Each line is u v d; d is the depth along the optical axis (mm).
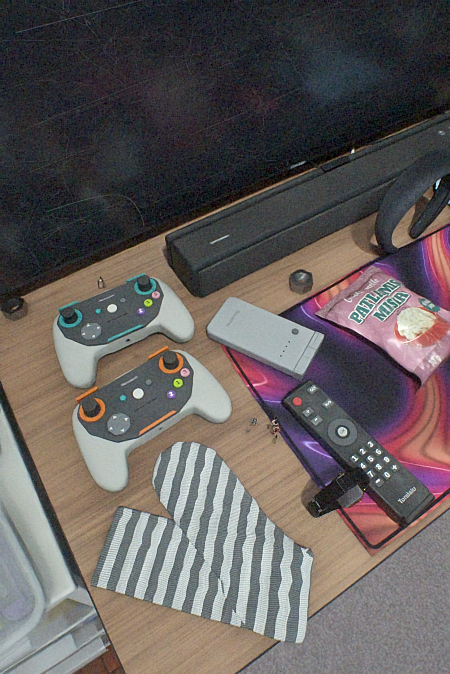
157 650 434
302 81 621
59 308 613
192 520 487
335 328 632
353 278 681
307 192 694
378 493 487
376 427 552
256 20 518
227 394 557
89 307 611
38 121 469
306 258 708
